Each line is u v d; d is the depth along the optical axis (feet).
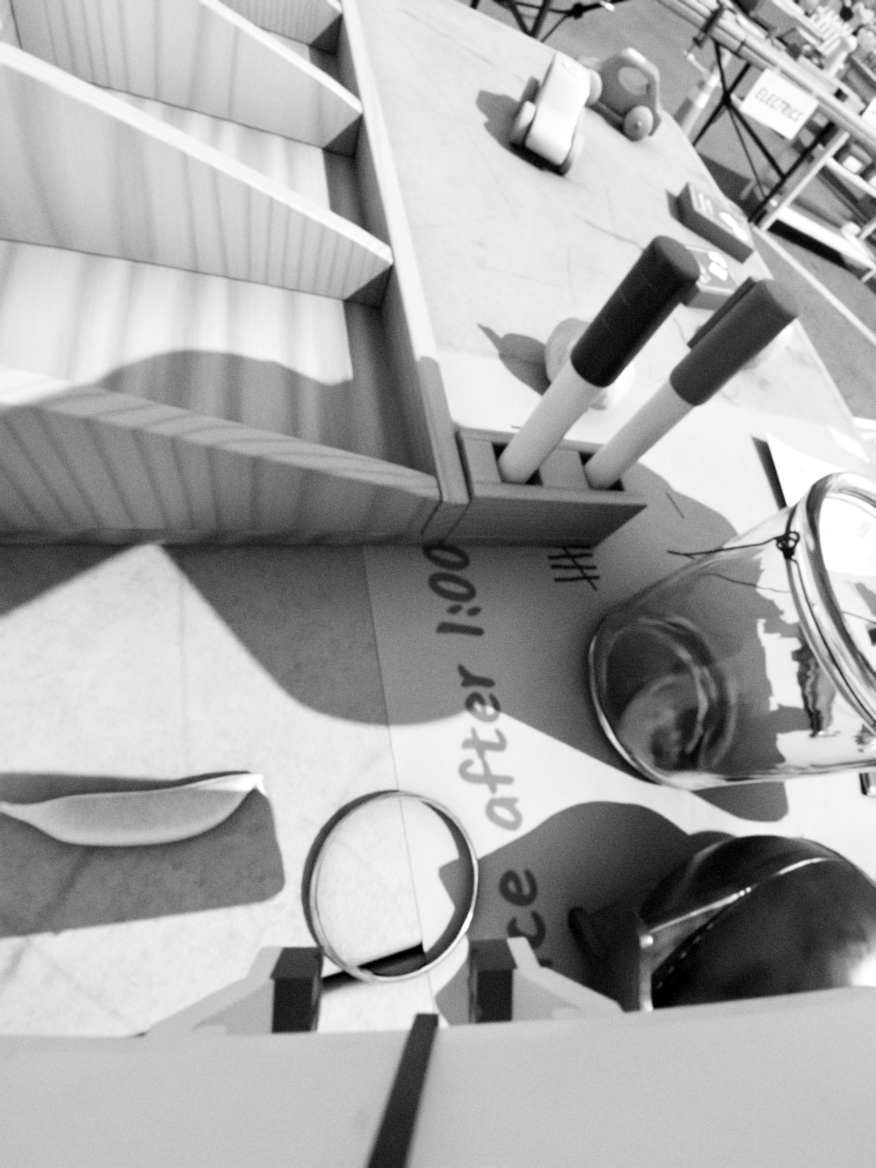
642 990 0.499
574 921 0.632
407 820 0.627
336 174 1.016
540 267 1.255
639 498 0.813
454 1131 0.187
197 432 0.483
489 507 0.717
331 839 0.572
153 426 0.457
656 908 0.602
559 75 1.371
